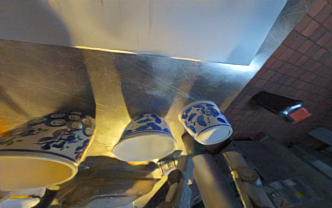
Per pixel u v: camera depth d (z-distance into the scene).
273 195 1.824
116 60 0.135
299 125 2.558
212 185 0.160
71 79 0.138
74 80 0.140
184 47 0.131
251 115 1.852
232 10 0.117
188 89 0.186
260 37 0.142
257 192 0.061
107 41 0.112
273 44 0.165
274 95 1.340
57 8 0.091
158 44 0.123
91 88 0.151
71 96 0.152
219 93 0.207
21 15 0.089
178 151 0.322
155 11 0.105
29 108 0.151
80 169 0.275
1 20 0.089
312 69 1.443
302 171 1.683
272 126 2.293
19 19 0.090
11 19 0.090
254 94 1.523
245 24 0.129
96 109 0.174
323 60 1.380
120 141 0.130
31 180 0.122
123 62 0.138
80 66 0.131
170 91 0.181
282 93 1.640
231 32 0.131
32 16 0.091
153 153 0.182
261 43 0.148
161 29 0.115
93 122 0.166
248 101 1.597
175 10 0.107
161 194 4.017
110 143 0.235
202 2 0.108
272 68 1.291
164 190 3.751
